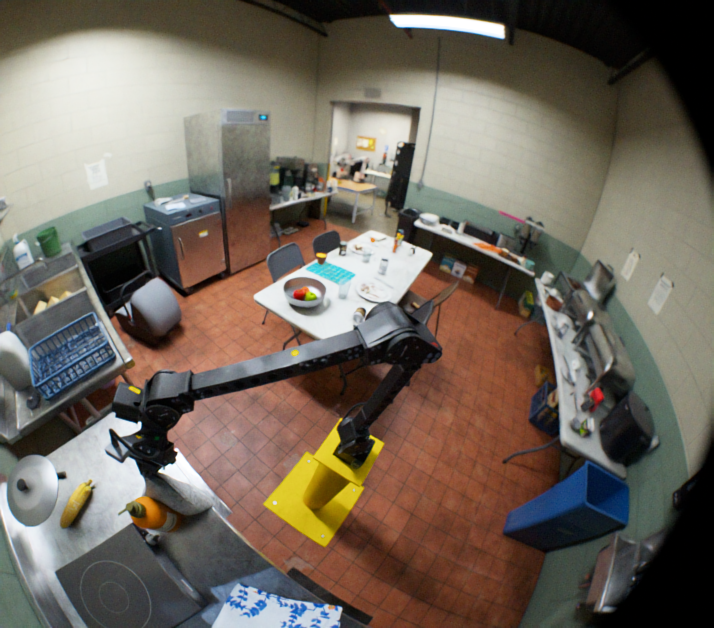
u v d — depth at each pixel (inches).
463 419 64.15
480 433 59.27
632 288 32.71
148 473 15.59
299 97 138.46
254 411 69.01
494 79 71.73
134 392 15.78
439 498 46.15
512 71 61.60
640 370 22.17
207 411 67.96
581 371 40.17
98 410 63.00
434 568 31.71
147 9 50.11
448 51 78.42
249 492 50.46
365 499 48.75
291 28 101.47
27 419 24.94
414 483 50.63
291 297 63.38
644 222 25.15
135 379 74.35
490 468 49.55
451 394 72.20
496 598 19.05
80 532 15.52
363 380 78.45
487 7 40.20
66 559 12.12
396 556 36.24
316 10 91.91
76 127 63.23
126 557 13.79
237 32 84.49
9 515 11.58
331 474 28.58
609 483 15.15
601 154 46.92
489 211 112.99
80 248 86.59
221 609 12.50
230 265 122.40
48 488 14.50
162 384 14.69
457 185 119.91
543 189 83.55
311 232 178.78
